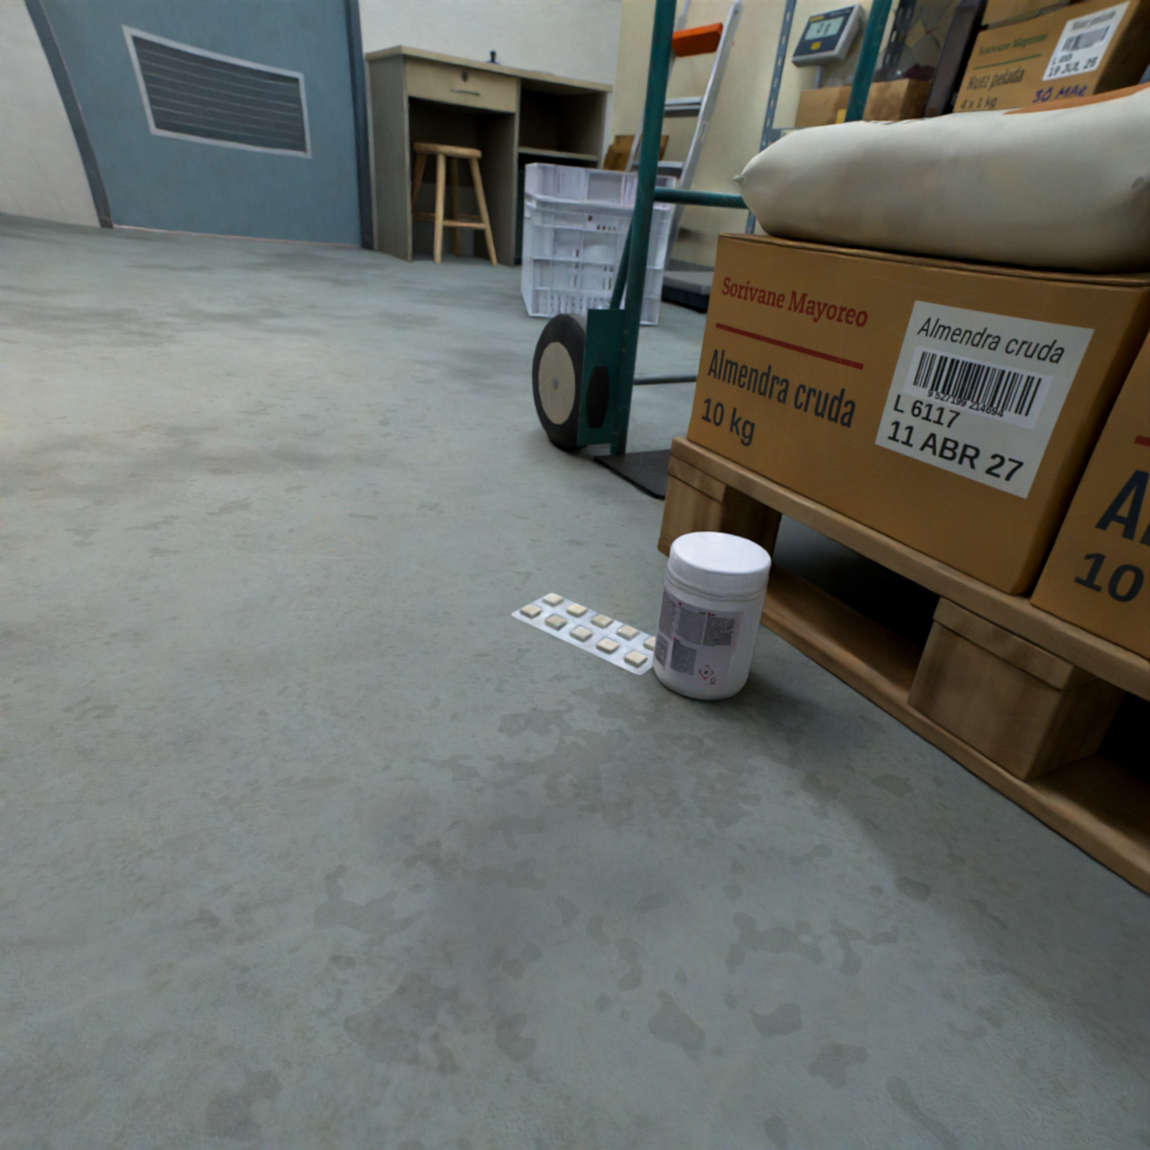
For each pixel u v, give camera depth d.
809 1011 0.402
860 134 0.623
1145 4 1.791
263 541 0.831
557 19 3.738
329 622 0.695
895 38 2.622
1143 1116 0.387
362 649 0.661
